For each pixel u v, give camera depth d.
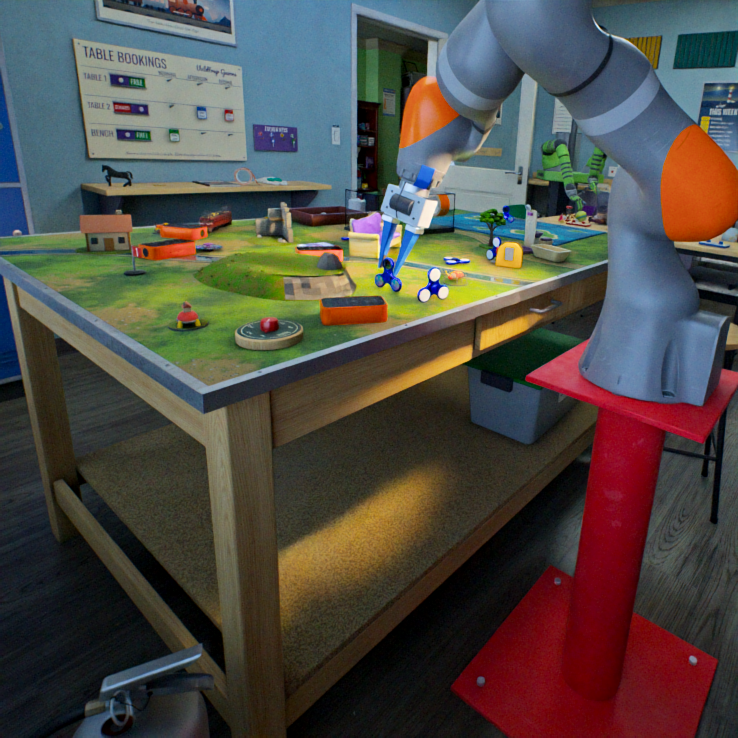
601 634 1.139
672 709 1.185
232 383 0.667
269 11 3.271
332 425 1.853
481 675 1.233
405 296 1.096
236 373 0.698
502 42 0.691
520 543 1.672
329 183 3.909
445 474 1.620
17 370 2.278
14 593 1.378
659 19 5.004
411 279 1.235
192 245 1.330
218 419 0.739
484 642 1.329
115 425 2.174
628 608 1.134
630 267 0.947
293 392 0.821
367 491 1.518
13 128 2.096
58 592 1.390
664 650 1.327
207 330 0.840
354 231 1.421
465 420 1.947
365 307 0.911
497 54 0.802
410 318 0.961
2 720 1.087
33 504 1.700
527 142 4.257
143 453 1.624
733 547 1.716
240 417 0.743
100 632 1.289
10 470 1.855
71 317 0.896
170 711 0.746
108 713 0.737
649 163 0.810
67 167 2.629
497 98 0.863
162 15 2.802
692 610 1.465
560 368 1.046
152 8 2.759
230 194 3.326
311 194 3.522
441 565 1.304
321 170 3.828
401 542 1.334
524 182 4.343
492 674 1.237
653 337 0.924
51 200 2.607
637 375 0.931
